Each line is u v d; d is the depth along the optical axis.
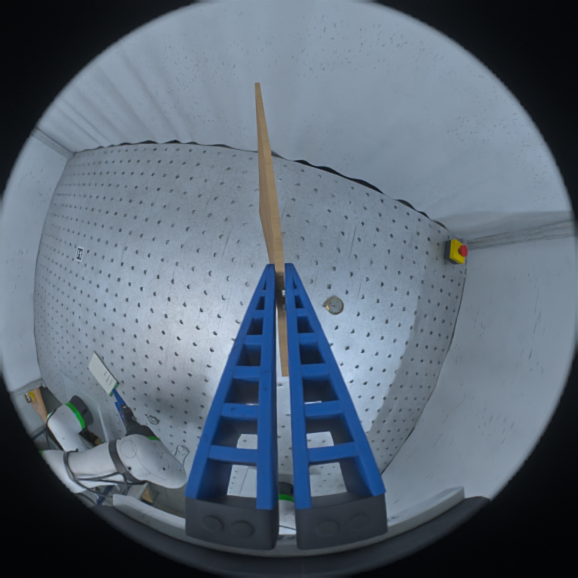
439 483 0.297
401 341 0.578
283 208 0.545
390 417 0.584
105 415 0.503
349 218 0.558
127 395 0.514
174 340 0.528
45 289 0.469
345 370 0.565
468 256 0.591
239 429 0.051
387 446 0.589
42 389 0.623
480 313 0.485
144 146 0.503
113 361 0.510
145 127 0.408
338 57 0.168
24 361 0.328
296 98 0.292
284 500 0.446
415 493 0.357
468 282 0.580
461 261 0.537
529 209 0.214
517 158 0.140
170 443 0.530
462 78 0.090
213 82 0.257
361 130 0.347
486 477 0.147
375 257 0.566
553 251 0.177
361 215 0.561
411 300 0.578
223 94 0.297
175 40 0.115
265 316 0.070
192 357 0.533
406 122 0.268
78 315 0.494
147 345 0.521
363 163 0.465
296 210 0.547
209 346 0.536
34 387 0.349
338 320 0.561
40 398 0.420
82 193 0.482
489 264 0.477
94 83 0.132
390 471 0.562
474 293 0.537
